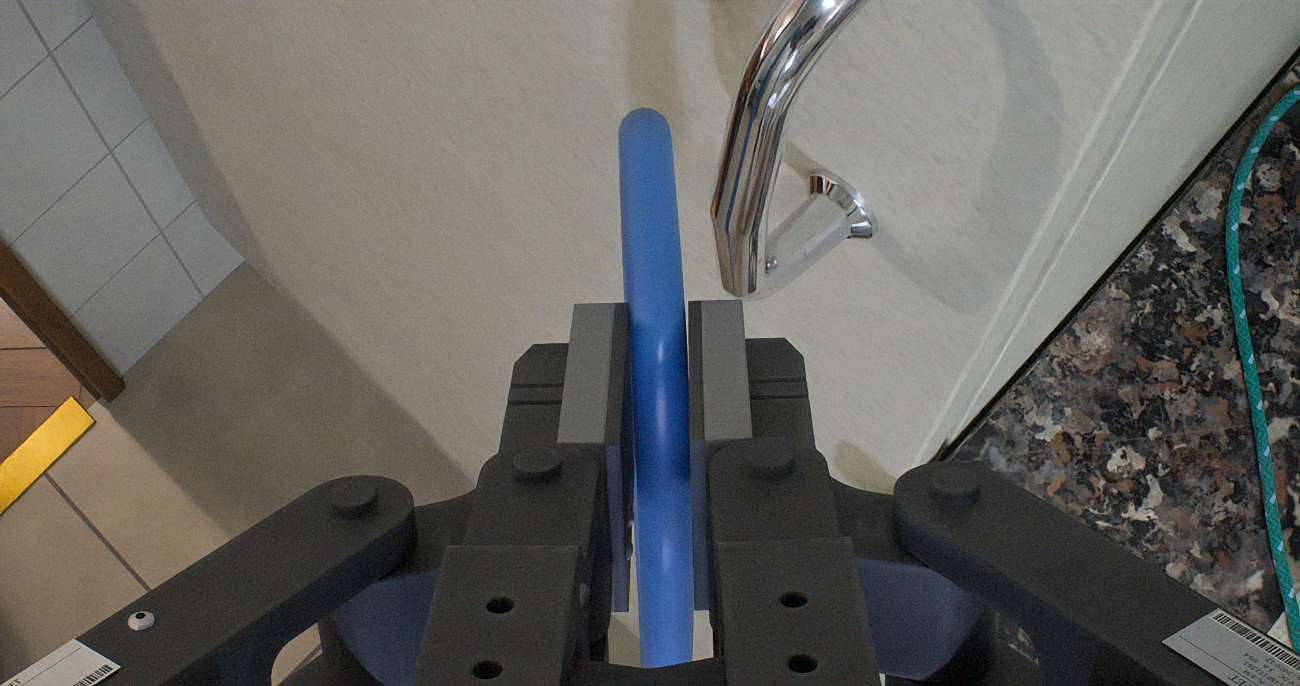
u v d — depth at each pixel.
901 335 0.436
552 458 0.175
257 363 1.476
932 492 0.168
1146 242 0.548
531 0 0.455
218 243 1.447
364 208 0.830
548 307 0.696
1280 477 0.521
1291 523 0.516
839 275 0.438
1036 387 0.530
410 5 0.537
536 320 0.729
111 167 1.229
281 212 1.033
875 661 0.137
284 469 1.444
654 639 0.233
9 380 1.467
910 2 0.312
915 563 0.167
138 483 1.438
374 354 1.177
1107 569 0.156
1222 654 0.143
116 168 1.236
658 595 0.223
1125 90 0.290
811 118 0.381
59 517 1.426
